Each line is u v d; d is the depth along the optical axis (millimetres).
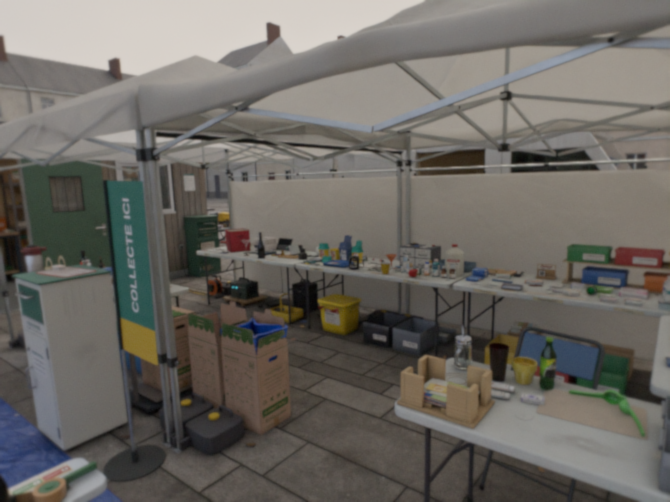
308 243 5890
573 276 3978
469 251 4534
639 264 3357
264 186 6251
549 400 1777
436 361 1879
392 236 5094
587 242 3867
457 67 3416
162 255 2538
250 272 6703
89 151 5072
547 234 4057
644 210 3577
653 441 1494
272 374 2929
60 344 2658
